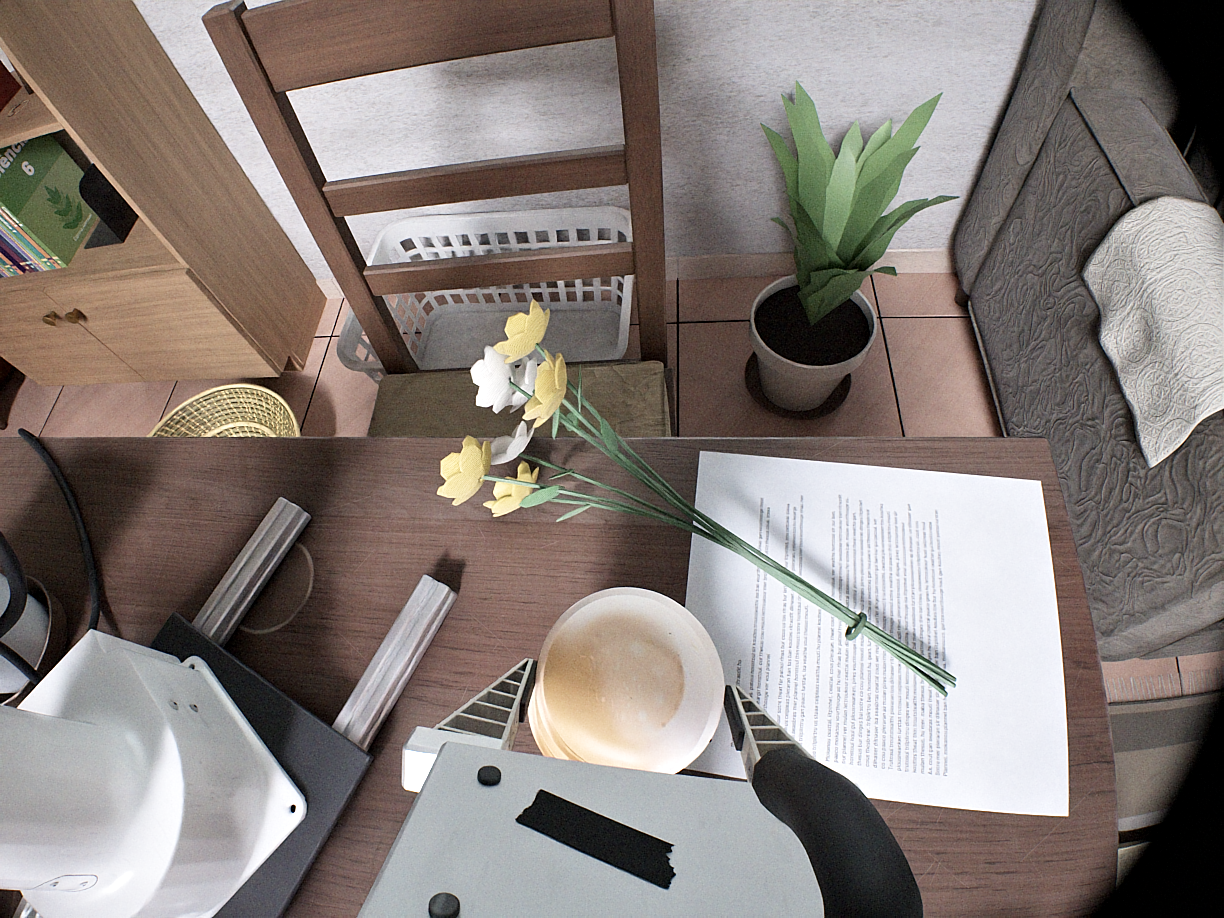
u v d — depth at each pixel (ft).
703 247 4.556
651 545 1.303
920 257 4.334
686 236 4.483
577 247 2.401
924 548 1.191
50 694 1.020
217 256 4.098
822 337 3.653
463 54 1.816
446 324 5.060
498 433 2.655
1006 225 3.229
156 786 0.909
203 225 3.954
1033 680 1.037
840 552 1.221
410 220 4.424
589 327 4.771
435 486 1.468
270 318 4.685
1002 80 3.134
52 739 0.796
